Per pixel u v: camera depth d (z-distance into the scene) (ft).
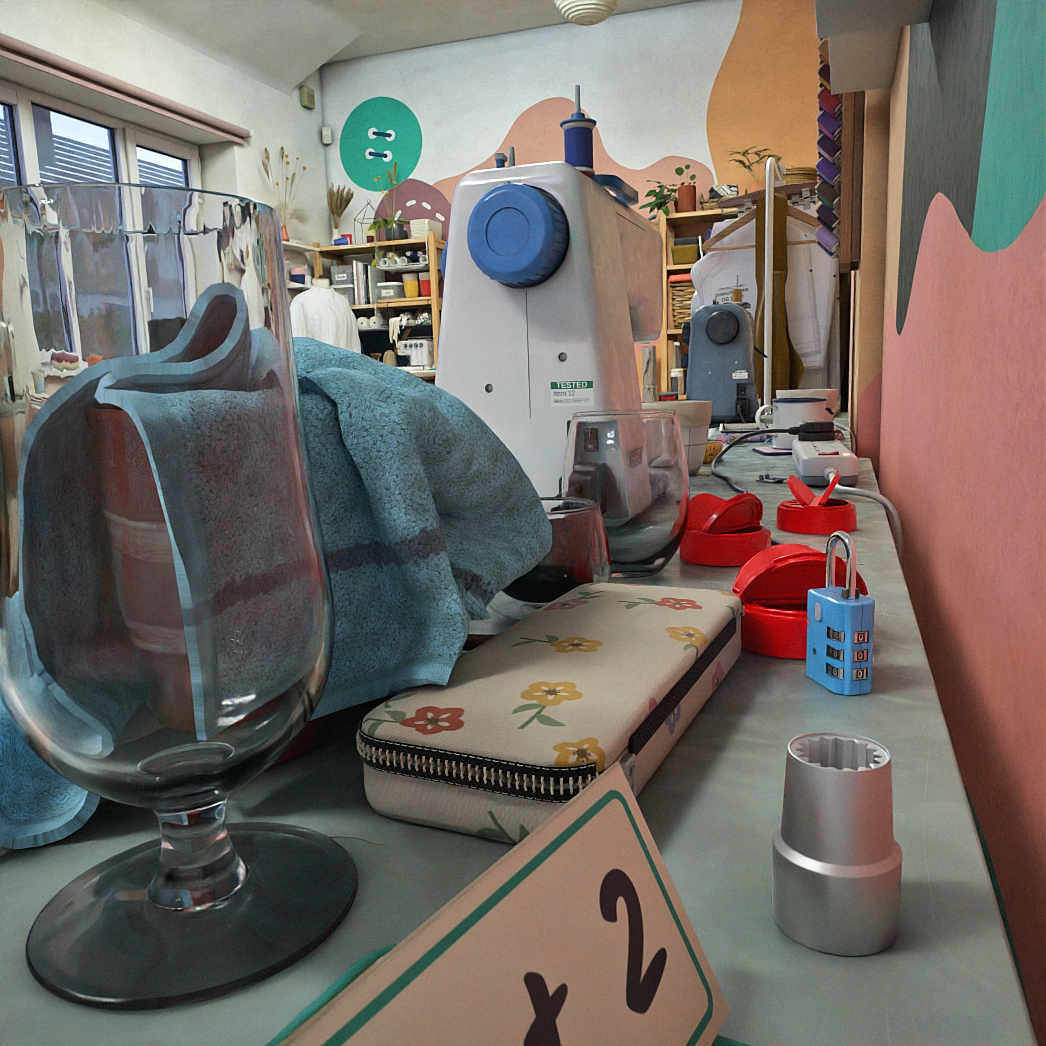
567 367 2.256
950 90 2.513
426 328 20.255
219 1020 0.648
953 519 2.221
